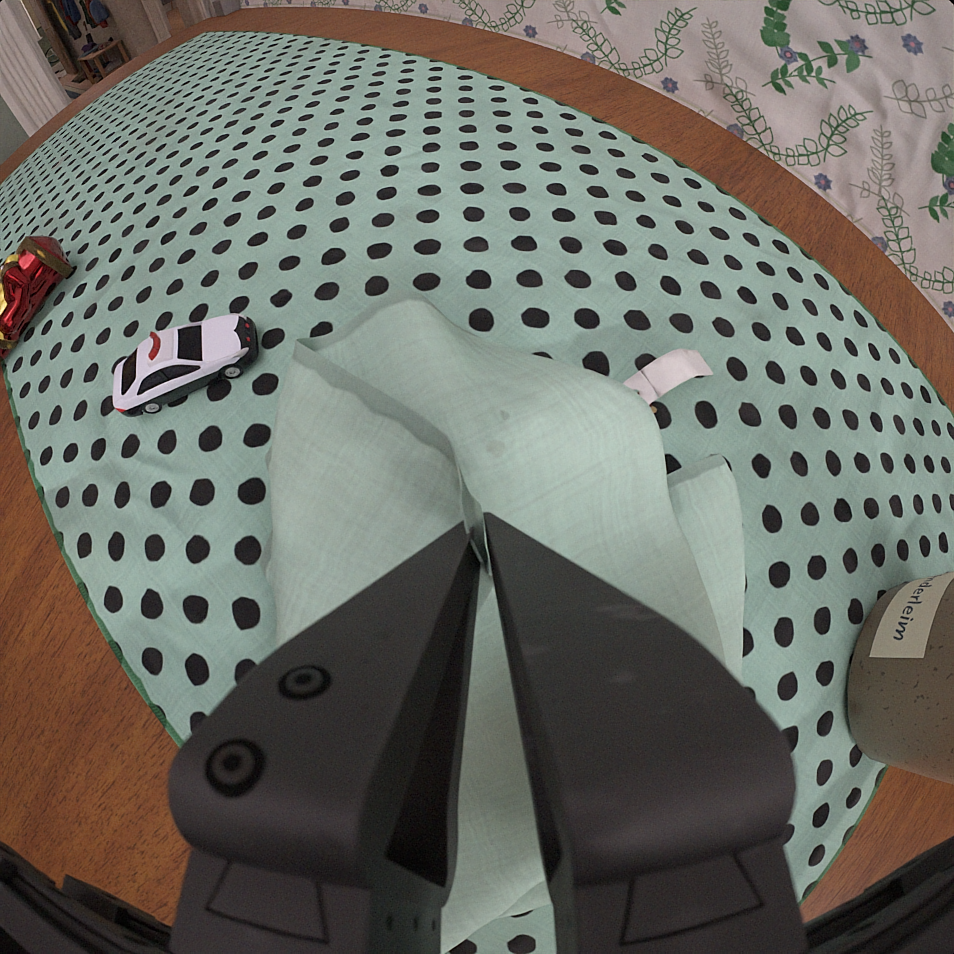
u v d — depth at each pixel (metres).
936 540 0.160
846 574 0.156
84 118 0.298
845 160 0.196
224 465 0.166
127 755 0.129
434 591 0.062
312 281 0.192
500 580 0.067
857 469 0.171
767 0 0.132
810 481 0.168
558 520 0.131
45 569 0.150
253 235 0.203
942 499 0.167
